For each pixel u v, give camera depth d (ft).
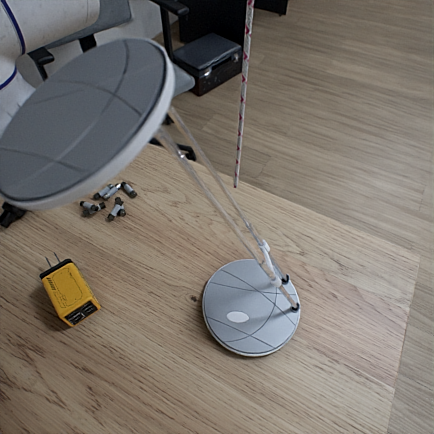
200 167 1.973
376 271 1.558
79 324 1.404
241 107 1.099
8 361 1.315
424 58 7.515
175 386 1.262
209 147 5.689
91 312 1.410
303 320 1.416
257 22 8.611
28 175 0.442
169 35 4.571
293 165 5.427
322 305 1.457
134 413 1.208
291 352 1.337
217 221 1.732
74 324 1.384
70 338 1.369
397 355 1.331
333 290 1.500
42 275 1.387
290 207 1.790
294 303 1.305
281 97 6.585
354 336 1.376
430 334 3.779
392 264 1.581
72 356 1.327
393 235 4.598
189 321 1.413
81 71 0.541
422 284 4.153
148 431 1.175
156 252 1.618
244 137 5.849
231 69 6.772
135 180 1.908
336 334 1.381
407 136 5.873
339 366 1.306
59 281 1.370
